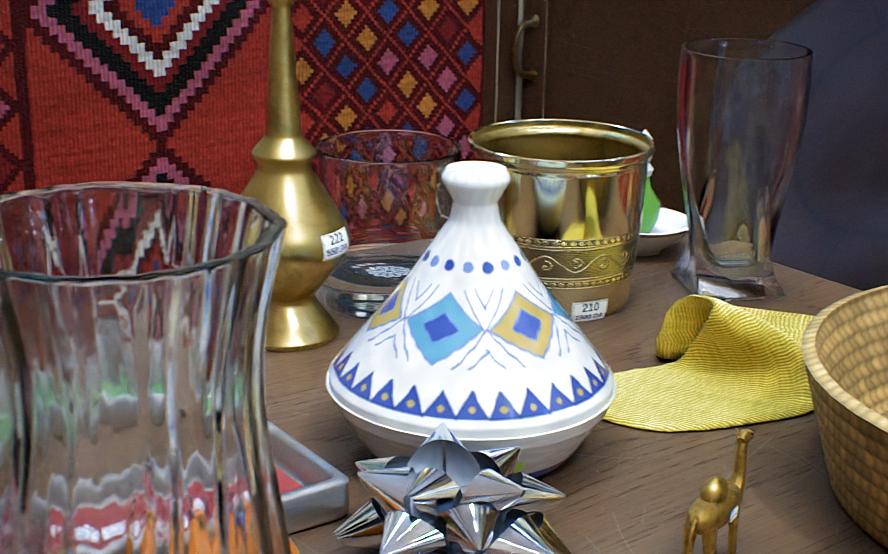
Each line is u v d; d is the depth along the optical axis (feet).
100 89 4.611
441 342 2.006
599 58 7.610
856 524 1.979
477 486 1.770
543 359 2.020
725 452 2.187
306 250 2.470
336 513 1.953
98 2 4.539
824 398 1.934
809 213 4.479
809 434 2.253
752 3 6.752
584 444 2.205
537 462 2.032
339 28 5.119
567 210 2.615
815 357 2.008
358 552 1.883
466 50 5.507
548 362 2.023
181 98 4.799
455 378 1.984
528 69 8.025
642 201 2.722
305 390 2.383
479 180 2.015
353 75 5.211
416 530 1.742
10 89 4.434
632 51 7.414
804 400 2.336
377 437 2.025
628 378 2.427
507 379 1.988
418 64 5.380
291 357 2.519
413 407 1.984
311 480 2.015
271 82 2.462
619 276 2.719
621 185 2.635
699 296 2.406
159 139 4.795
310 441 2.199
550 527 1.843
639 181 2.678
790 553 1.900
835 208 4.422
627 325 2.698
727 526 1.967
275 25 2.433
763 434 2.250
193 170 4.909
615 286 2.720
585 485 2.075
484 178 2.017
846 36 4.663
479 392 1.977
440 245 2.061
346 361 2.105
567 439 2.020
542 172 2.597
